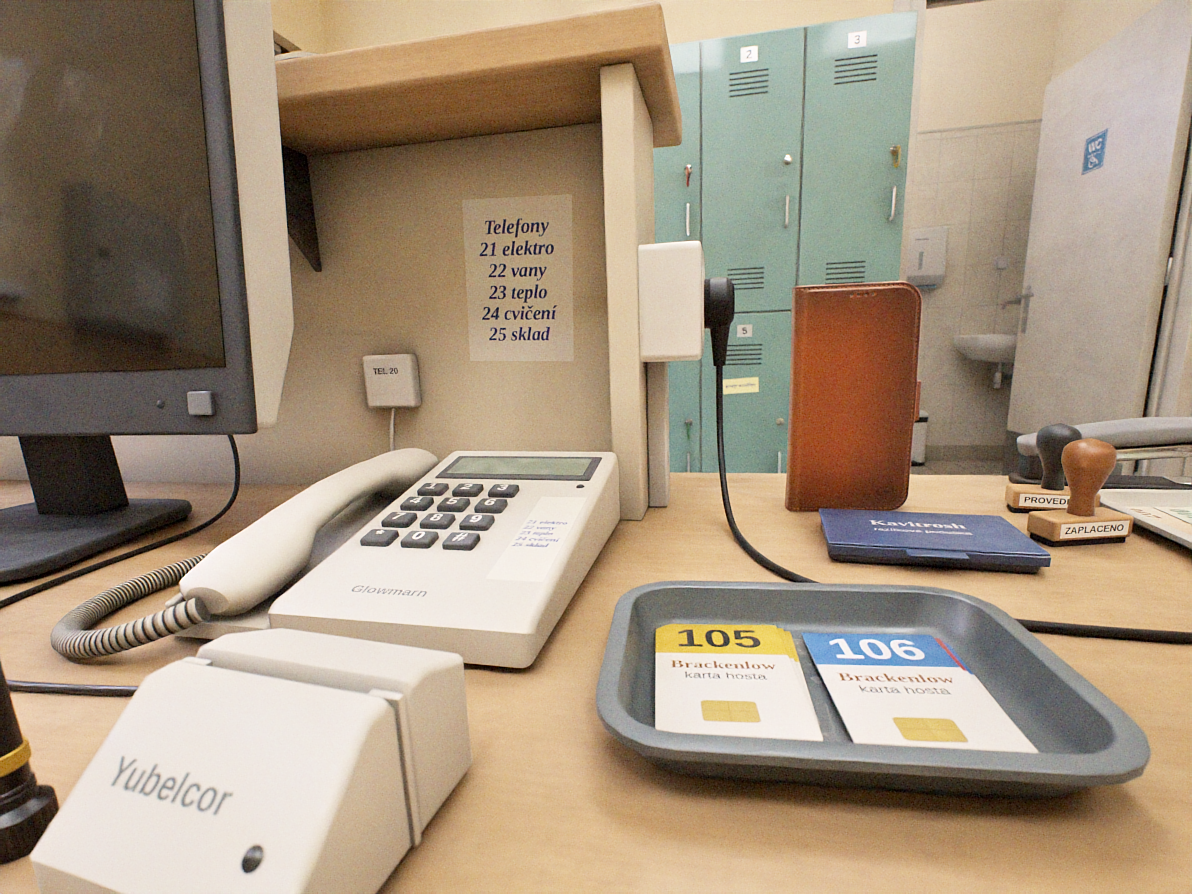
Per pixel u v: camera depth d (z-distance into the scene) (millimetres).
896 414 431
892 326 418
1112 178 2469
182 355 348
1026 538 343
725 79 1868
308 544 309
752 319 2007
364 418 587
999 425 3862
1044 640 258
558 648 267
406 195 529
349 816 134
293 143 508
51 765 202
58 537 419
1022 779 155
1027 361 3108
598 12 370
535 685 239
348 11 2503
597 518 355
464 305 540
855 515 398
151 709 155
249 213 350
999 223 3619
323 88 415
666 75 407
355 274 555
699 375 2085
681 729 198
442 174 518
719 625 268
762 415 2069
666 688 222
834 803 173
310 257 548
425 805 164
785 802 174
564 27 375
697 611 274
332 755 136
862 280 1912
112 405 363
